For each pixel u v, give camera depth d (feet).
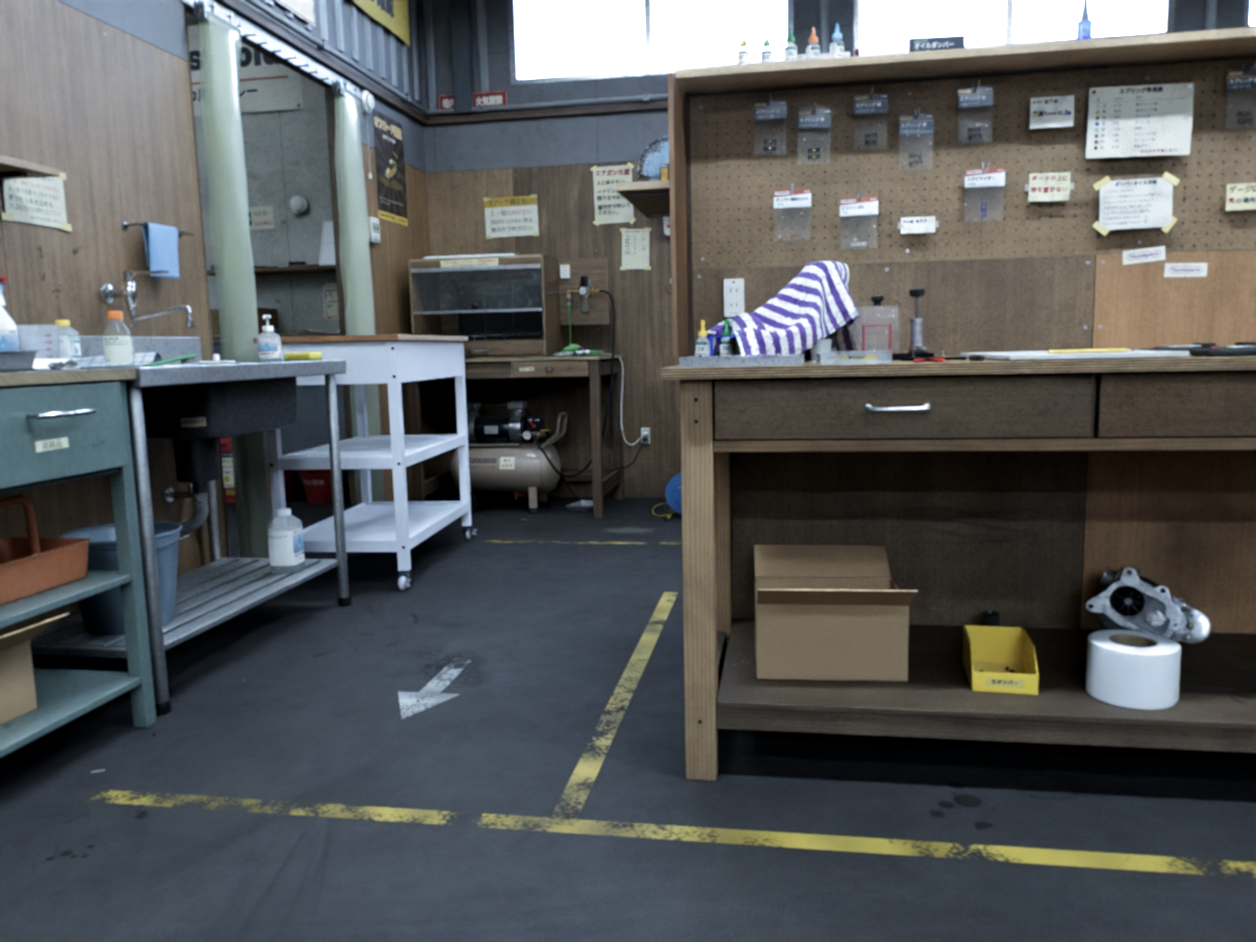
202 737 6.968
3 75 8.008
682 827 5.501
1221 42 6.438
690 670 6.000
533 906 4.759
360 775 6.280
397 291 16.056
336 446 10.262
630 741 6.720
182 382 7.490
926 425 5.555
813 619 6.293
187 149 10.456
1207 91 6.776
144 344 9.595
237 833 5.556
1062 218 7.047
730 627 7.618
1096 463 7.236
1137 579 6.557
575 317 16.431
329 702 7.608
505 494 17.884
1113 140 6.844
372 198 15.095
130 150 9.551
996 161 7.071
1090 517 7.295
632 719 7.116
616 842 5.355
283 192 17.828
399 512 11.040
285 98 17.529
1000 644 6.576
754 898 4.783
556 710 7.328
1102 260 7.038
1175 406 5.315
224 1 10.976
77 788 6.187
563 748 6.629
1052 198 6.961
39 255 8.392
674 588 10.923
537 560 12.534
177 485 10.283
